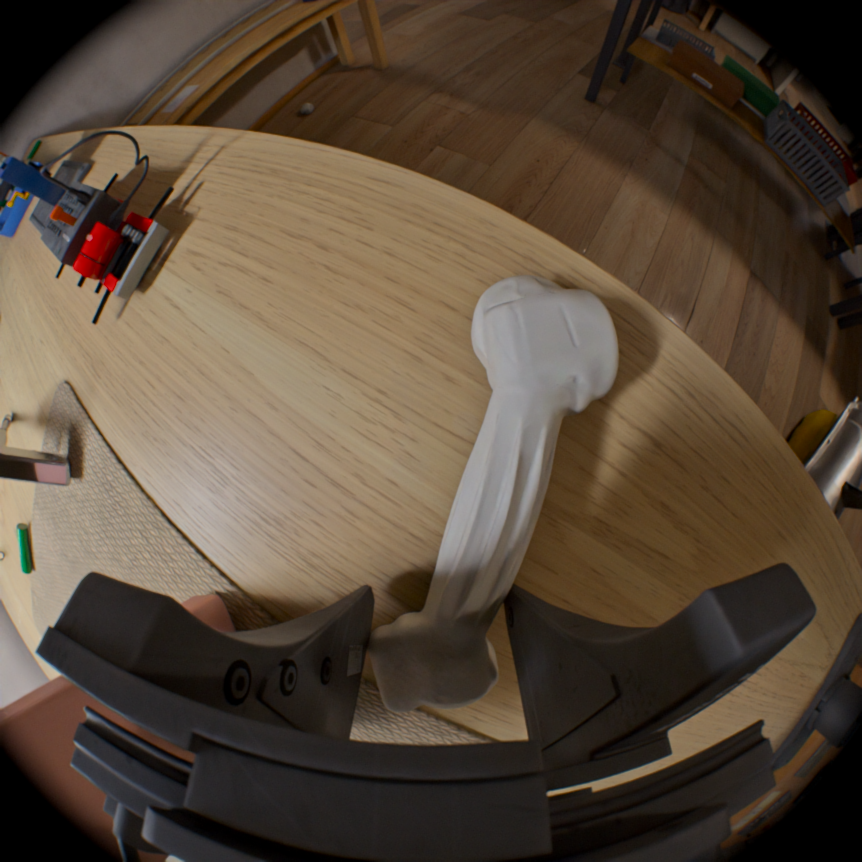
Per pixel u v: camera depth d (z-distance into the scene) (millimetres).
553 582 140
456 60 886
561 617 83
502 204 884
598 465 139
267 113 916
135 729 63
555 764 62
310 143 148
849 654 101
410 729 143
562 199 869
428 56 896
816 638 119
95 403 161
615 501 138
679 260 838
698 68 501
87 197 110
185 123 528
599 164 854
